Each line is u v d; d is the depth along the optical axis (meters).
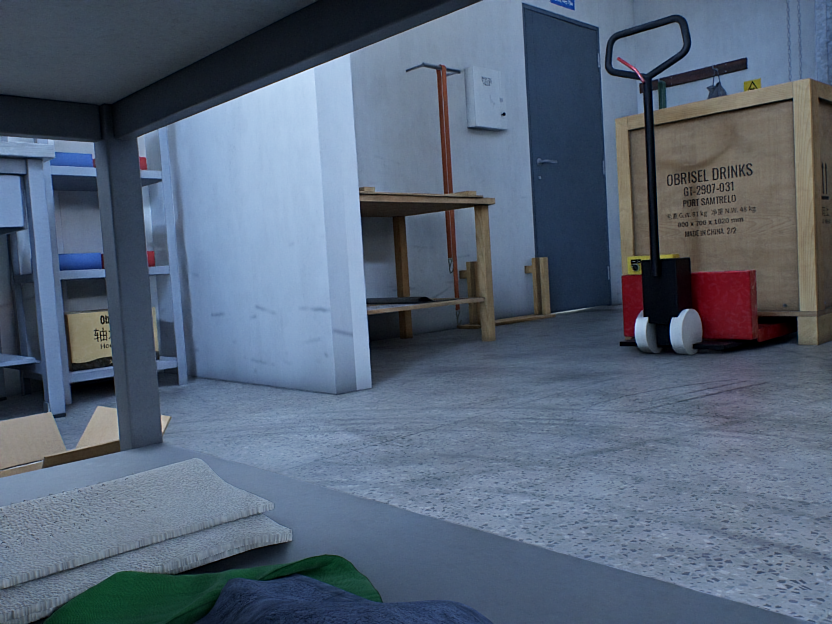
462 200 3.478
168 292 3.123
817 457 1.342
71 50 0.643
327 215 2.329
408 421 1.882
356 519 0.563
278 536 0.500
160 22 0.588
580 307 5.441
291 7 0.573
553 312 5.210
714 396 1.954
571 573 0.442
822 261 2.826
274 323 2.571
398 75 4.182
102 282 3.040
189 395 2.540
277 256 2.523
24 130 0.784
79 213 2.977
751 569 0.895
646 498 1.177
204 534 0.500
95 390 2.810
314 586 0.428
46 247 2.236
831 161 2.959
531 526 1.086
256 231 2.602
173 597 0.431
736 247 2.994
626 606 0.397
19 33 0.593
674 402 1.909
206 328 2.917
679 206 3.151
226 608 0.385
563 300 5.293
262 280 2.601
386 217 4.119
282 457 1.592
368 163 4.028
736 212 2.982
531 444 1.568
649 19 5.870
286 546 0.516
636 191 3.286
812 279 2.783
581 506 1.159
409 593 0.429
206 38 0.634
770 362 2.460
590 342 3.354
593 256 5.561
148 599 0.428
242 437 1.817
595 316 4.775
